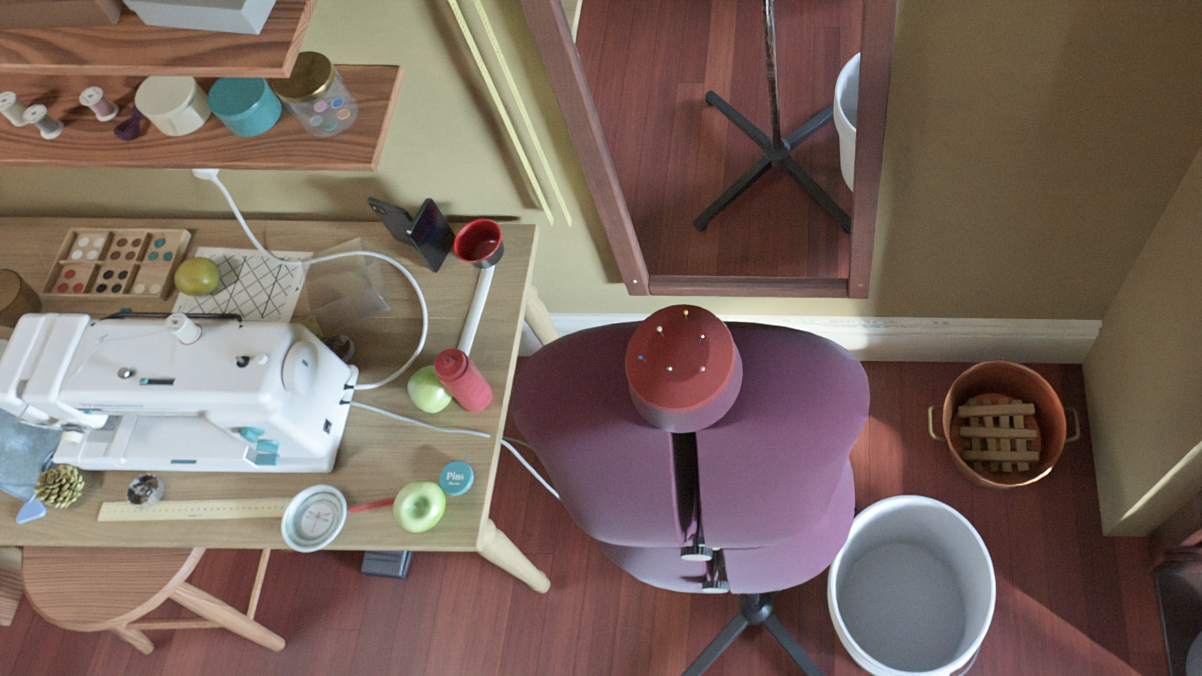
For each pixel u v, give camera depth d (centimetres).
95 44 129.4
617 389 106.7
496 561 197.9
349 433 179.7
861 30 151.8
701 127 173.8
